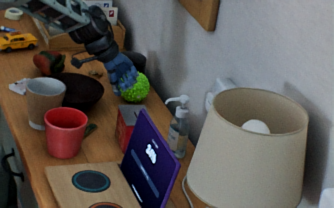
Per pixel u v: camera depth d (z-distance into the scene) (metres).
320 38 1.684
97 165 2.062
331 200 1.502
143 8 2.617
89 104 2.286
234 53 2.044
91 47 2.094
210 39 2.169
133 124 2.124
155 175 1.903
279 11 1.831
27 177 2.184
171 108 2.442
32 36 2.631
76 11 2.007
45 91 2.243
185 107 2.146
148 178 1.932
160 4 2.482
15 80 2.432
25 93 2.367
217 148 1.619
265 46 1.898
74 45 2.656
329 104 1.665
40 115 2.179
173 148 2.164
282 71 1.832
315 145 1.721
